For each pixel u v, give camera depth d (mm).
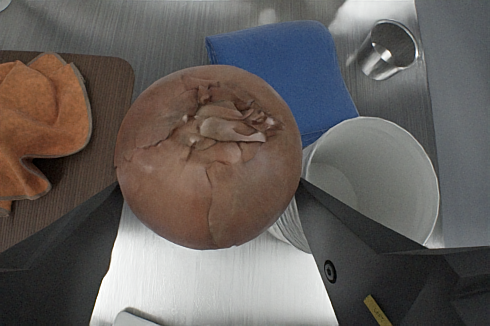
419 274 63
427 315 60
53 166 334
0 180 306
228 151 91
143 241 338
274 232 316
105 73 368
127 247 334
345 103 399
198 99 90
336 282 99
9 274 57
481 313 51
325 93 393
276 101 104
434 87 1555
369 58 407
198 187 91
